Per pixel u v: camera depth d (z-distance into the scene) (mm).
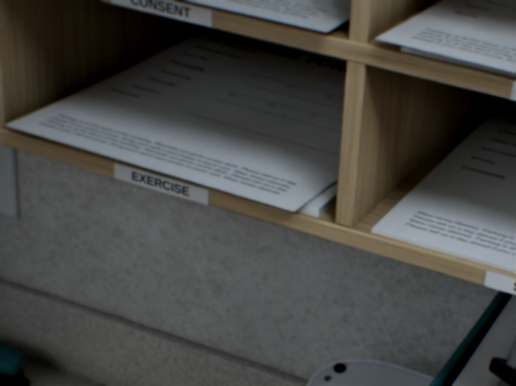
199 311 1274
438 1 812
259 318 1246
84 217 1285
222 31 1051
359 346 1211
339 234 794
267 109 924
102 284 1313
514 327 967
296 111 925
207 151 852
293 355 1248
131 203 1252
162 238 1255
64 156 860
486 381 902
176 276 1268
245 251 1219
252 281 1231
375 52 732
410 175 863
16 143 872
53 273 1335
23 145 870
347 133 763
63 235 1307
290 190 811
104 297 1320
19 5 852
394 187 840
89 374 1355
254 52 1018
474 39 734
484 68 713
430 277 1146
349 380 1044
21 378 1327
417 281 1153
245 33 762
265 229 1199
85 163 855
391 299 1173
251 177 822
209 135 875
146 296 1295
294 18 745
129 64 992
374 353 1207
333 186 825
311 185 820
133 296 1302
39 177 1287
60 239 1311
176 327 1296
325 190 819
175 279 1270
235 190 803
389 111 794
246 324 1256
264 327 1249
